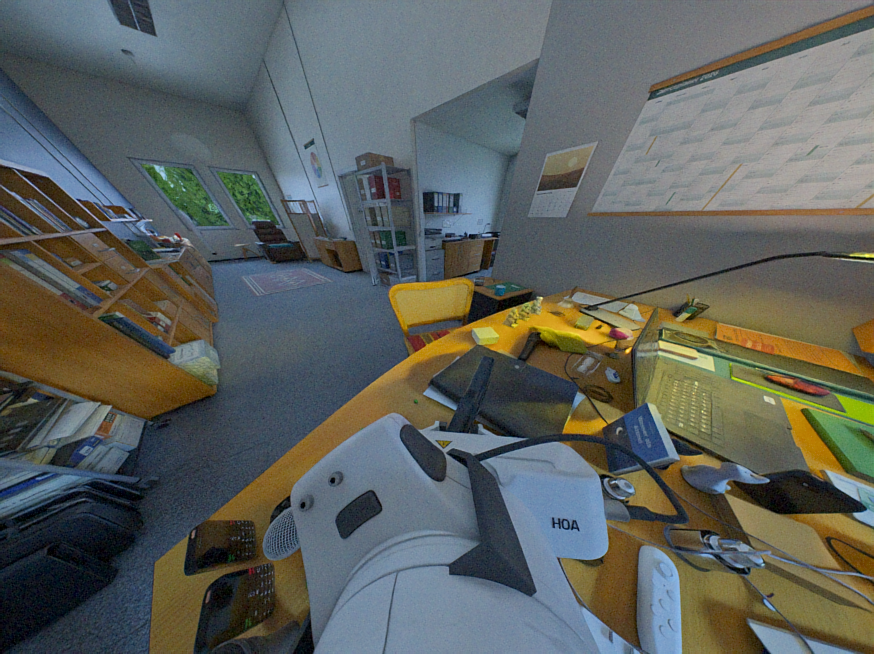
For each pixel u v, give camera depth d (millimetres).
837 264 690
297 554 289
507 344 769
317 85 2351
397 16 1450
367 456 87
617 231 1125
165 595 257
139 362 951
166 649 225
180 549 293
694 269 952
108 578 615
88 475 700
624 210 1065
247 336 1906
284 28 2241
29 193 1053
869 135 583
